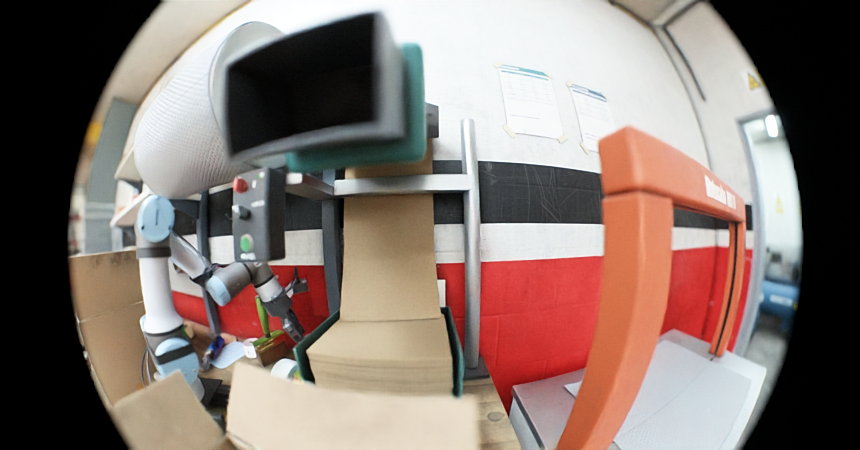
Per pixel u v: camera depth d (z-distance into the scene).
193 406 0.093
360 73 0.206
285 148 0.136
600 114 0.581
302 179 0.345
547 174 0.594
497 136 0.583
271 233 0.301
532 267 0.609
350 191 0.492
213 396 0.234
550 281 0.614
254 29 0.184
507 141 0.585
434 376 0.330
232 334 0.598
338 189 0.491
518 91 0.571
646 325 0.174
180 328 0.173
